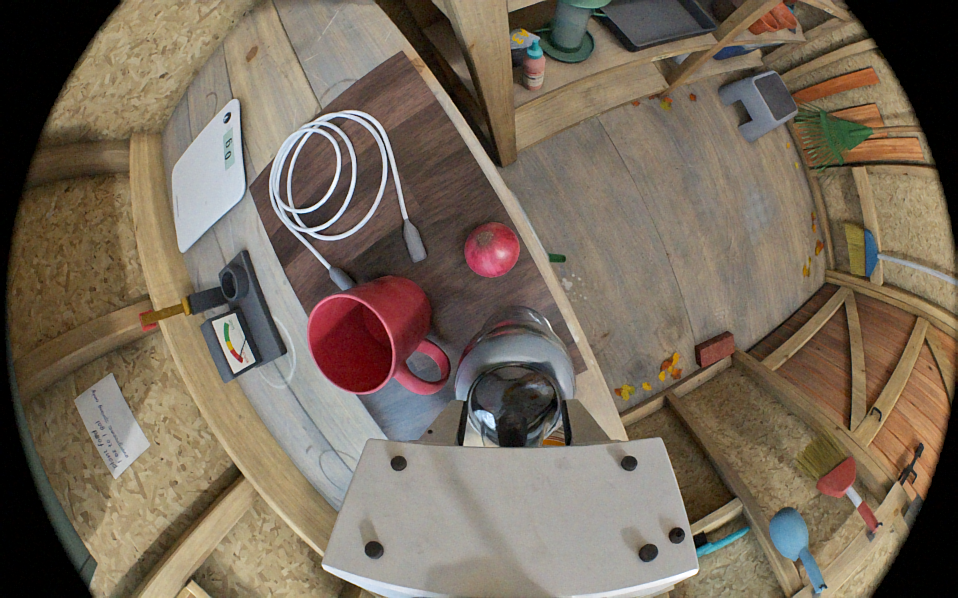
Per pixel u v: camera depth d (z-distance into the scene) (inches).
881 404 10.04
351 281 11.50
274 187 10.81
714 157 34.63
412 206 10.74
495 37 10.84
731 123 31.95
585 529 2.86
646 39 17.04
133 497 5.53
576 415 5.68
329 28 8.67
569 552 2.63
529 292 11.08
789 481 17.73
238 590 8.20
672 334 43.42
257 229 11.84
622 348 45.14
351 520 3.07
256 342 12.91
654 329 43.65
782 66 19.84
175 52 5.80
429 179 10.40
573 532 2.85
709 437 30.94
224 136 9.96
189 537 6.90
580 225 41.20
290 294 12.48
